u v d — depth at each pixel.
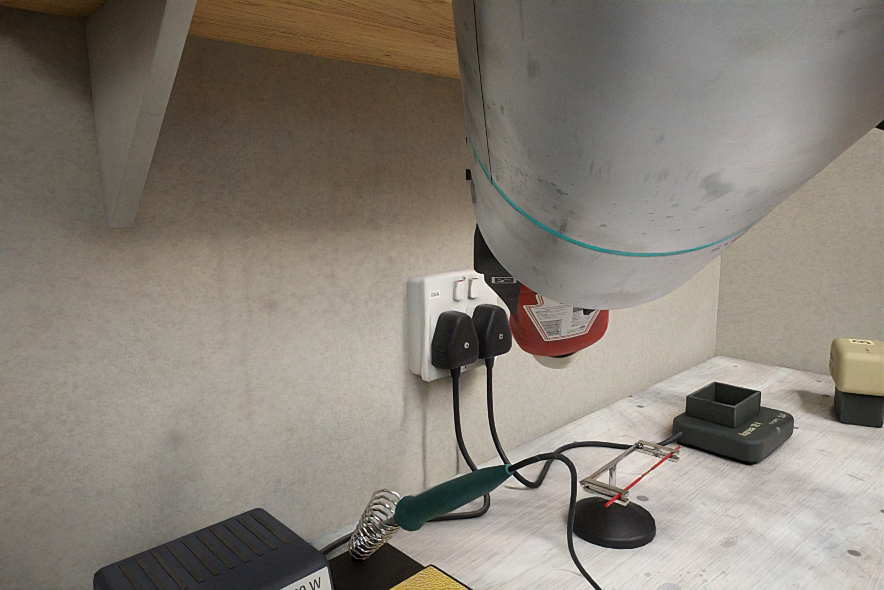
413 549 0.614
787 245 1.195
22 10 0.428
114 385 0.496
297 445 0.622
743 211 0.134
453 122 0.722
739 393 0.895
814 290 1.171
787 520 0.657
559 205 0.145
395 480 0.721
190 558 0.442
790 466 0.783
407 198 0.686
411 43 0.530
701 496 0.710
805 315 1.187
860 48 0.076
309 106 0.590
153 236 0.505
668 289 0.212
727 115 0.092
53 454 0.472
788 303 1.207
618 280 0.186
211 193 0.534
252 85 0.549
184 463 0.543
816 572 0.568
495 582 0.560
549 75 0.101
